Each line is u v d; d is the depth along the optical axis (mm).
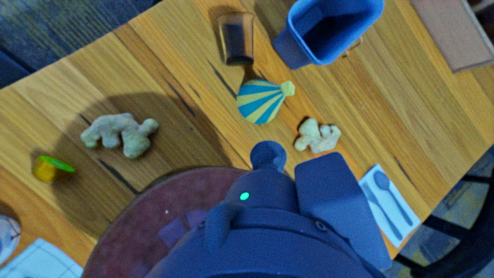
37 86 526
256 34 664
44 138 527
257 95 581
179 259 63
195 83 614
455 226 984
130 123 539
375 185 761
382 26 785
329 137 684
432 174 830
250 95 601
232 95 641
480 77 895
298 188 104
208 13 628
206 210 306
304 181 106
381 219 764
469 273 848
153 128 563
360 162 753
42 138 526
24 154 518
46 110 529
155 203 304
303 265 56
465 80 877
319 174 106
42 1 1170
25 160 518
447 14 772
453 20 772
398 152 794
